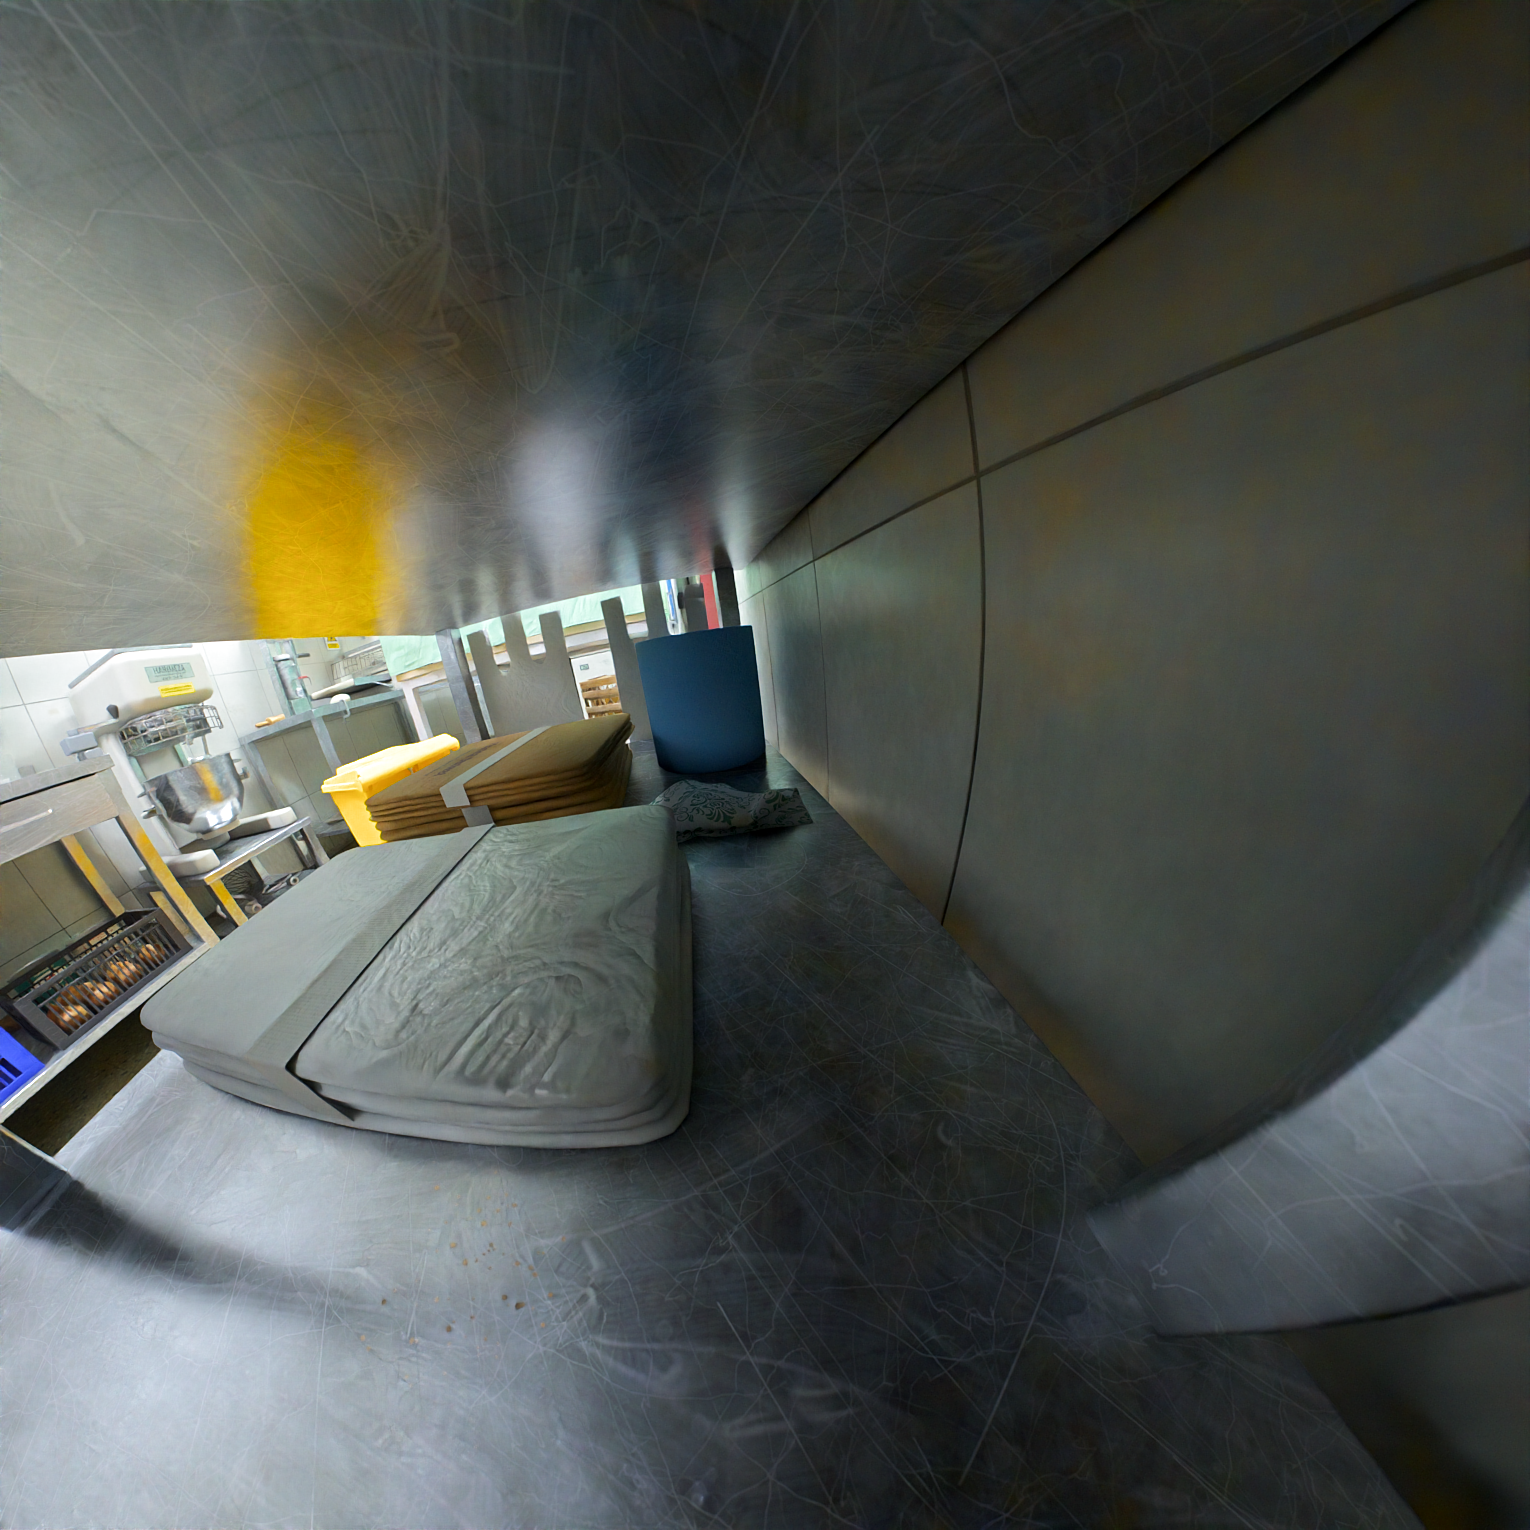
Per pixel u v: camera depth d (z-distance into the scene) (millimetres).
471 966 150
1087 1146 76
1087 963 127
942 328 94
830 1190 92
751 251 67
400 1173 98
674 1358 51
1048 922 153
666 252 65
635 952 153
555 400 128
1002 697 171
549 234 53
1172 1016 84
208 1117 95
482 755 508
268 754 1354
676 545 441
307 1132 105
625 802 474
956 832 230
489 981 141
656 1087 109
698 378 131
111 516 61
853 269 72
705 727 502
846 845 307
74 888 476
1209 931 74
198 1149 79
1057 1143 82
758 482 269
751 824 364
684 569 604
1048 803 150
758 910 251
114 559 79
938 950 185
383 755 926
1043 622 133
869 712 333
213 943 659
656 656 480
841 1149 105
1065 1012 138
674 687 487
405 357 78
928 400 149
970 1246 64
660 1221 89
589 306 81
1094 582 103
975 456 138
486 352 89
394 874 244
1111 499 85
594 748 419
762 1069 144
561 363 106
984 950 206
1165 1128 76
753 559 615
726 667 480
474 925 180
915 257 64
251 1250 54
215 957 148
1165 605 79
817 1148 108
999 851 189
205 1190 65
